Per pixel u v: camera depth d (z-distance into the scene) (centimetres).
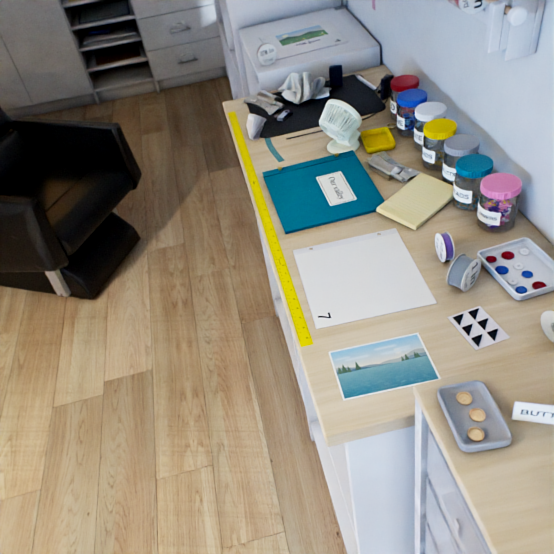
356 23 191.1
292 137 152.4
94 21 383.4
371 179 133.0
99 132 251.3
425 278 106.5
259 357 218.4
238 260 263.4
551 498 64.4
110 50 419.1
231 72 288.5
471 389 75.2
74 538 177.2
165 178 326.6
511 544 61.5
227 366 217.4
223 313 238.9
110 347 233.8
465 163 115.4
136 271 267.9
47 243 219.1
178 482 185.1
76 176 255.2
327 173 135.5
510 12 92.6
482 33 116.9
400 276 107.6
